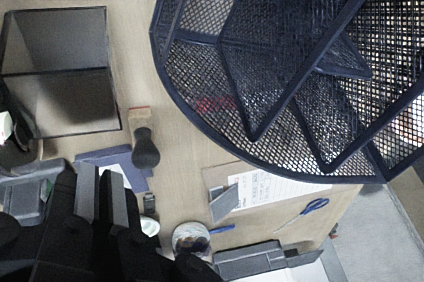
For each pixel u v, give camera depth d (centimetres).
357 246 229.4
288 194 69.6
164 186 57.2
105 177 13.3
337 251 227.6
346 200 80.6
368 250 227.8
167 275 10.6
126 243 10.1
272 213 77.2
